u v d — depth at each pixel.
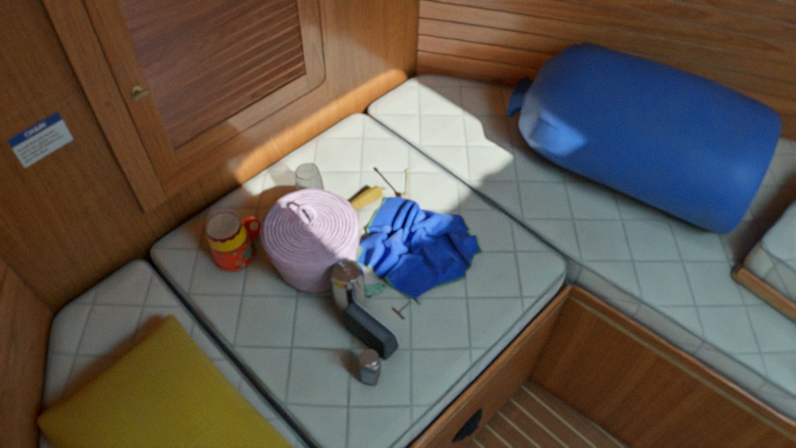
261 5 1.158
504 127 1.561
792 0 1.289
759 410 1.180
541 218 1.379
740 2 1.330
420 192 1.418
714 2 1.349
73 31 0.893
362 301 1.182
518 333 1.298
